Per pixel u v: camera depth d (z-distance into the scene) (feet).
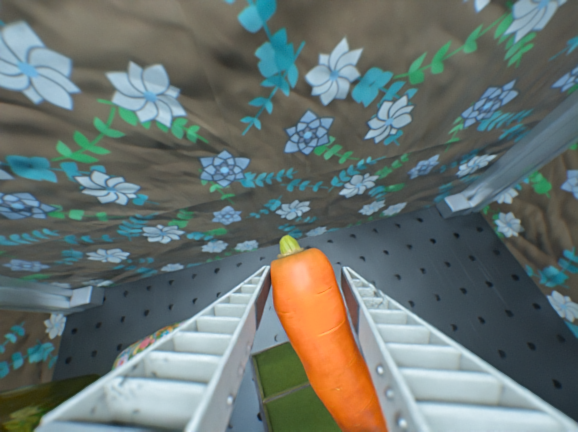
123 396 0.200
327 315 0.400
